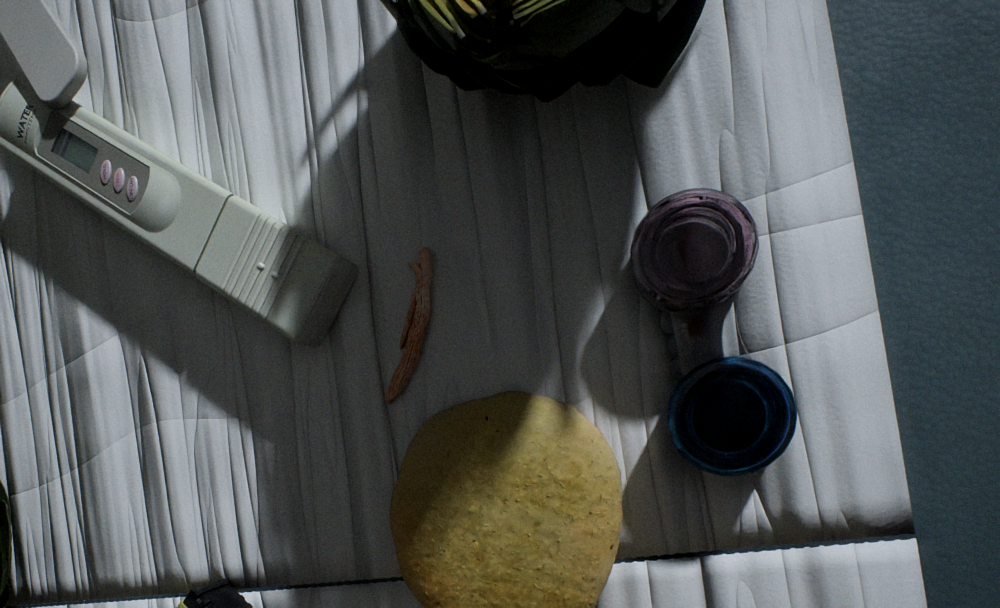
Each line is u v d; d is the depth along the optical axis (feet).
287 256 0.625
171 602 0.762
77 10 0.790
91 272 0.794
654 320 0.559
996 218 0.478
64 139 0.741
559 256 0.587
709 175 0.539
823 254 0.511
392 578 0.660
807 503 0.519
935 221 0.491
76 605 0.819
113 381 0.785
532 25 0.361
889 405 0.497
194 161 0.733
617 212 0.567
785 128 0.518
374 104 0.649
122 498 0.785
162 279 0.754
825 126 0.508
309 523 0.690
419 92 0.632
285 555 0.702
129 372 0.776
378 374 0.656
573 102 0.578
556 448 0.558
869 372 0.501
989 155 0.478
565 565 0.558
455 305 0.624
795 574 0.524
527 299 0.599
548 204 0.589
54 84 0.707
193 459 0.744
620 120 0.564
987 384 0.482
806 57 0.511
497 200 0.606
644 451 0.565
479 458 0.580
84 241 0.797
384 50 0.644
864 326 0.502
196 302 0.737
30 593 0.849
